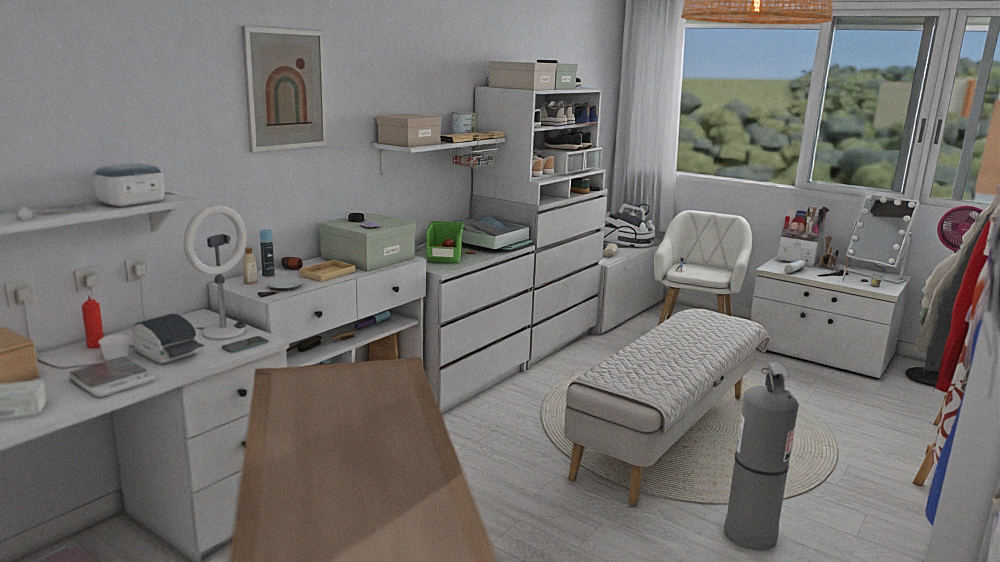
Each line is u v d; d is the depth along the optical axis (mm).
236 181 3053
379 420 2129
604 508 3056
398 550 1577
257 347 2651
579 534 2883
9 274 2428
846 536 2934
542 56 4675
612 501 3107
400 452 1963
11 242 2414
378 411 2182
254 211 3154
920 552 2854
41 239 2487
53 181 2481
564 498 3115
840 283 4463
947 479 2631
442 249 3662
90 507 2806
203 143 2898
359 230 3273
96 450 2793
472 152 4290
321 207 3450
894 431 3805
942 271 3410
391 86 3660
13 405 2087
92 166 2574
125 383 2283
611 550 2796
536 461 3392
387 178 3766
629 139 5584
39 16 2350
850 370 4504
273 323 2839
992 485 2549
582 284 4679
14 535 2605
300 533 1620
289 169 3259
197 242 2963
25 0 2310
